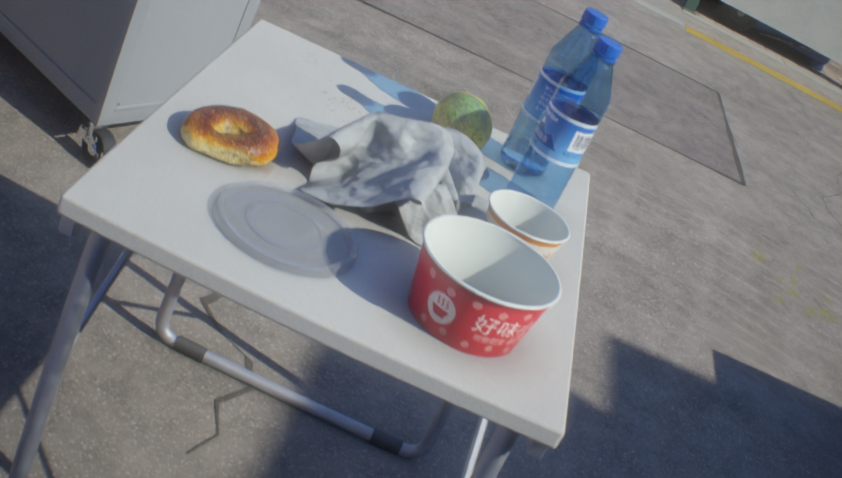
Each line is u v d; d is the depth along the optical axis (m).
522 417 1.000
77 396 1.567
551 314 1.179
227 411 1.691
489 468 1.057
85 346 1.670
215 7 2.156
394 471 1.735
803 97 5.169
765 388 2.489
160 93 2.176
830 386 2.636
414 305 1.063
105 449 1.502
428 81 3.249
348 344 0.997
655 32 4.952
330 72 1.488
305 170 1.225
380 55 3.268
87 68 2.082
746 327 2.726
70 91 2.114
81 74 2.095
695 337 2.565
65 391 1.564
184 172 1.113
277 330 1.928
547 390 1.050
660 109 3.973
